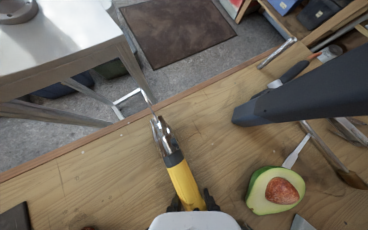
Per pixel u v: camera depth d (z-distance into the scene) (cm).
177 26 149.6
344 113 9.6
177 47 140.2
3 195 17.1
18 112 28.8
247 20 165.9
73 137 100.9
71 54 24.8
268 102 14.9
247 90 26.1
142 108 114.3
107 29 27.4
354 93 8.1
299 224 18.7
